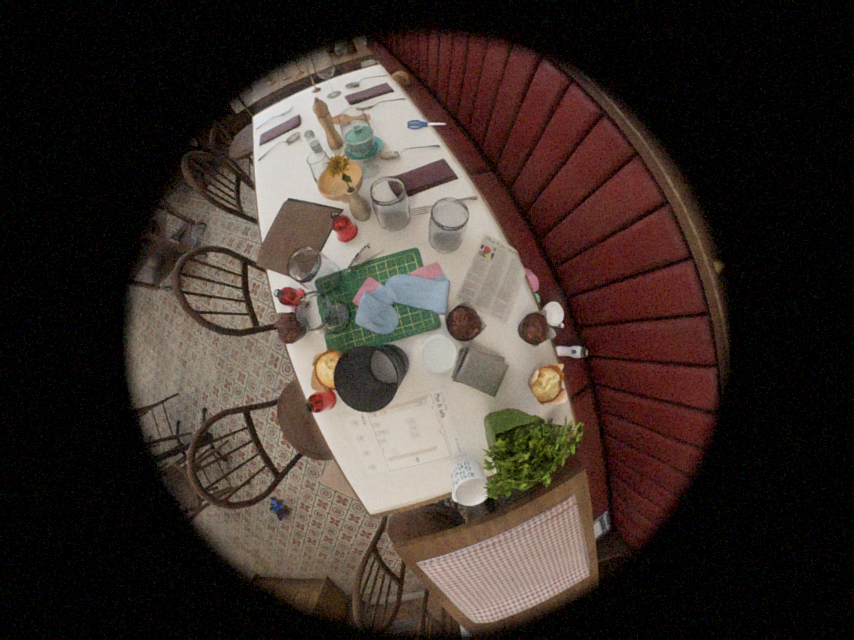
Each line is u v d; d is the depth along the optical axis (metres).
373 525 1.176
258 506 1.162
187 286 1.223
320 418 0.471
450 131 0.814
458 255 0.489
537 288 0.756
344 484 1.014
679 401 0.366
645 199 0.305
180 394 1.185
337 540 1.163
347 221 0.432
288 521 1.162
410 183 0.488
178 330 1.207
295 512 1.168
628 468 0.622
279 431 1.195
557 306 0.734
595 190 0.441
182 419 1.176
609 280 0.538
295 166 0.496
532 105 0.426
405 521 0.740
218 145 1.264
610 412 0.701
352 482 0.465
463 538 0.461
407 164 0.498
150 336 1.198
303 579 1.122
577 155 0.412
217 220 1.248
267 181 0.494
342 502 1.181
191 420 1.179
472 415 0.476
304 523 1.165
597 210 0.455
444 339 0.414
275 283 0.482
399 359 0.350
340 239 0.477
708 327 0.262
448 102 0.779
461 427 0.474
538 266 0.790
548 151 0.496
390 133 0.503
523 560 0.453
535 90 0.378
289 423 0.751
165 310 1.211
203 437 1.047
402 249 0.488
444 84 0.703
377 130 0.504
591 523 0.464
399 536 0.735
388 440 0.470
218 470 1.166
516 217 0.796
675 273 0.308
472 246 0.490
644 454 0.529
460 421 0.475
